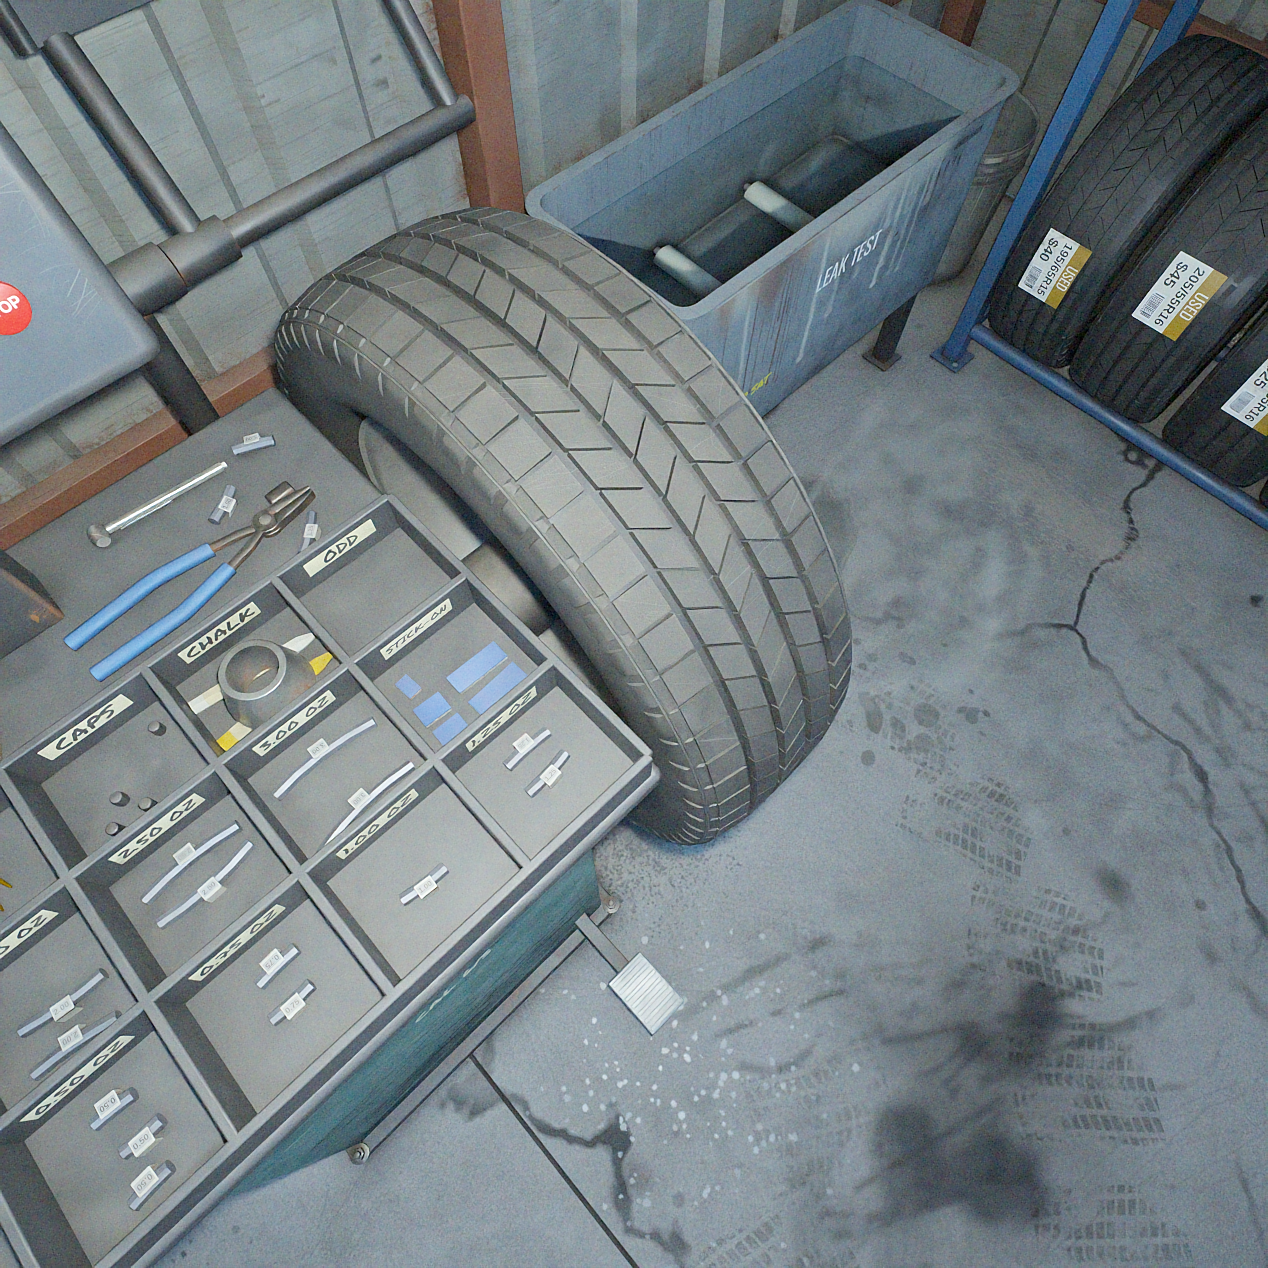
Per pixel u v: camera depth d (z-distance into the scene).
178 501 0.769
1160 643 1.694
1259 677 1.662
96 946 0.596
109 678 0.689
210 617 0.665
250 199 1.167
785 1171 1.283
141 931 0.600
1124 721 1.618
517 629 0.663
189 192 1.082
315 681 0.671
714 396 0.624
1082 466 1.894
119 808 0.640
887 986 1.402
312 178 0.898
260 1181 0.905
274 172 1.160
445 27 1.152
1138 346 1.549
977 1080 1.340
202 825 0.635
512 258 0.645
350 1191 1.268
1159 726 1.614
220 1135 0.544
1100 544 1.800
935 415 1.959
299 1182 1.273
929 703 1.632
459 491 0.629
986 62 1.471
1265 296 1.793
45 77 0.897
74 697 0.681
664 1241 1.243
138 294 0.827
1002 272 1.680
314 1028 0.573
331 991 0.583
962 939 1.436
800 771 1.569
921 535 1.808
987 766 1.575
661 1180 1.277
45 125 0.941
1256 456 1.530
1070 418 1.957
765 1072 1.343
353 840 0.596
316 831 0.633
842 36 1.579
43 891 0.569
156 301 0.843
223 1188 0.533
